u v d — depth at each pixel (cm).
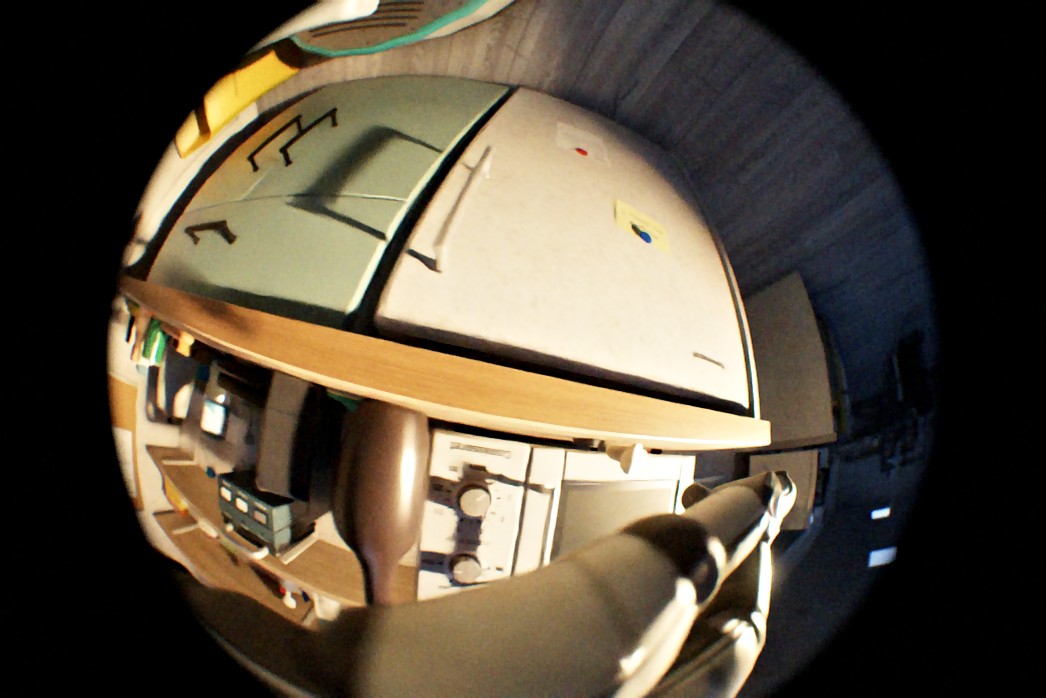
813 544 141.4
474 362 17.2
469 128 29.7
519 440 78.0
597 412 18.8
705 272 34.3
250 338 12.1
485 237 23.1
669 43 19.3
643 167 40.5
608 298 25.4
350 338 15.0
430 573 22.8
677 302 29.1
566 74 39.4
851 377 150.8
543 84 43.8
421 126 25.9
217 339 10.7
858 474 180.1
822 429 56.9
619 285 26.4
